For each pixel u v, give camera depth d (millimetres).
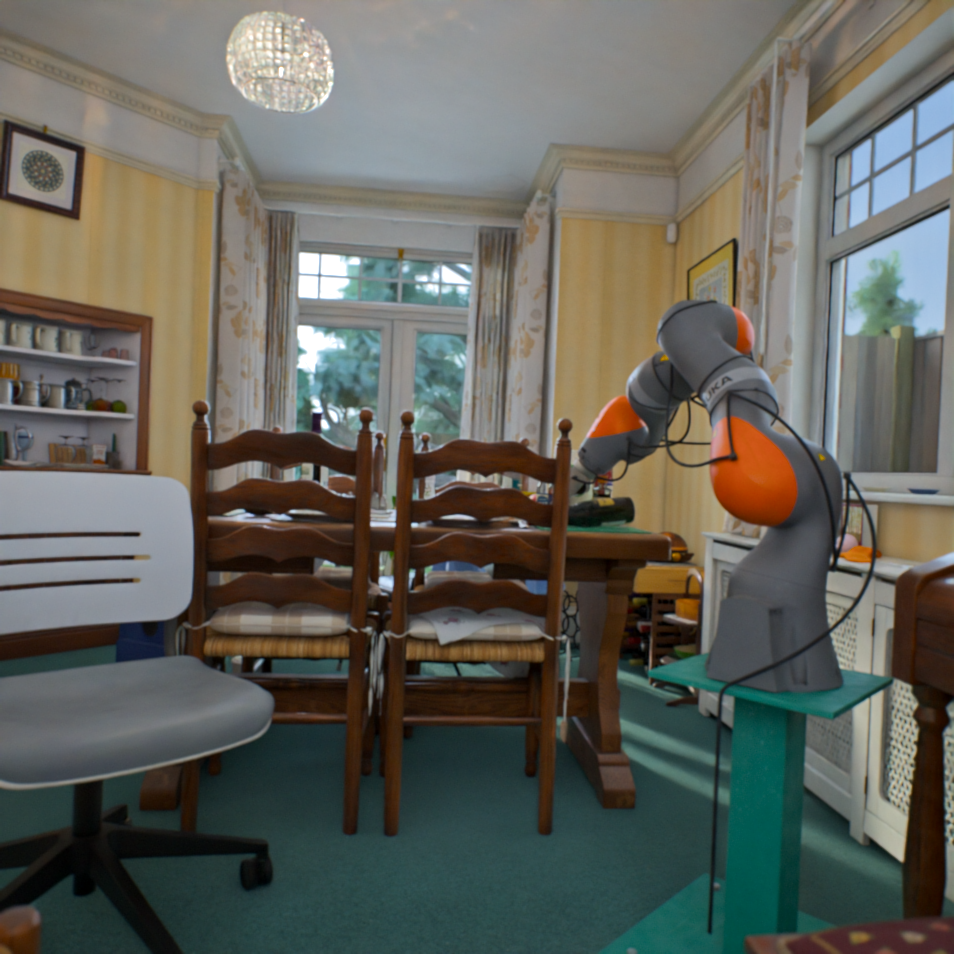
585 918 1591
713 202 3770
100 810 1461
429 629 1944
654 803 2170
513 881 1724
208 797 2089
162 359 3905
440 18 3018
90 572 1601
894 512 2292
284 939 1479
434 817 2025
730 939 1450
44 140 3400
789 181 2700
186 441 4023
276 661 3555
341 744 2529
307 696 2292
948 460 2270
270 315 4771
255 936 1485
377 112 3838
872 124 2723
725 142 3653
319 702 2296
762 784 1415
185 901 1592
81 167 3527
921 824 1235
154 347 3871
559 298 4221
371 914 1574
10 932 698
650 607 3704
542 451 4503
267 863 1655
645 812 2109
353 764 1912
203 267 4025
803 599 1373
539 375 4385
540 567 1942
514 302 4899
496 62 3324
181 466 4006
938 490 2183
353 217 4967
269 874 1649
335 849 1834
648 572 3402
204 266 4025
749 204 2976
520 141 4104
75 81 3514
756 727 1425
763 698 1301
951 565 1236
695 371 1605
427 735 2649
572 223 4223
